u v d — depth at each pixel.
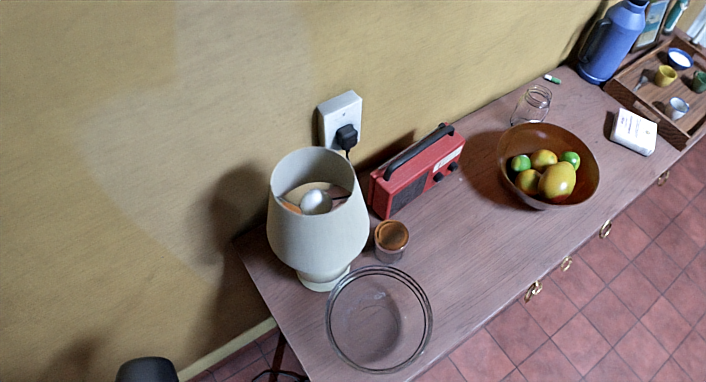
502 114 1.151
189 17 0.480
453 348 1.615
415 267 0.890
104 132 0.523
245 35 0.547
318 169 0.704
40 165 0.496
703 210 2.035
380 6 0.653
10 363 0.741
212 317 1.152
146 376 0.576
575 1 1.028
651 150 1.069
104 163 0.558
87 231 0.630
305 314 0.824
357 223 0.635
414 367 0.779
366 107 0.838
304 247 0.614
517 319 1.690
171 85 0.535
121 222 0.663
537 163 0.990
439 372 1.564
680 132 1.086
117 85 0.487
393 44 0.742
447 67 0.907
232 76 0.585
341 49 0.674
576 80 1.250
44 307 0.692
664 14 1.293
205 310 1.092
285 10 0.555
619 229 1.948
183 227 0.774
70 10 0.390
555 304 1.731
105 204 0.614
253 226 0.921
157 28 0.466
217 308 1.127
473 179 1.024
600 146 1.107
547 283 1.782
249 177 0.782
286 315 0.820
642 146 1.075
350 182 0.702
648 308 1.733
